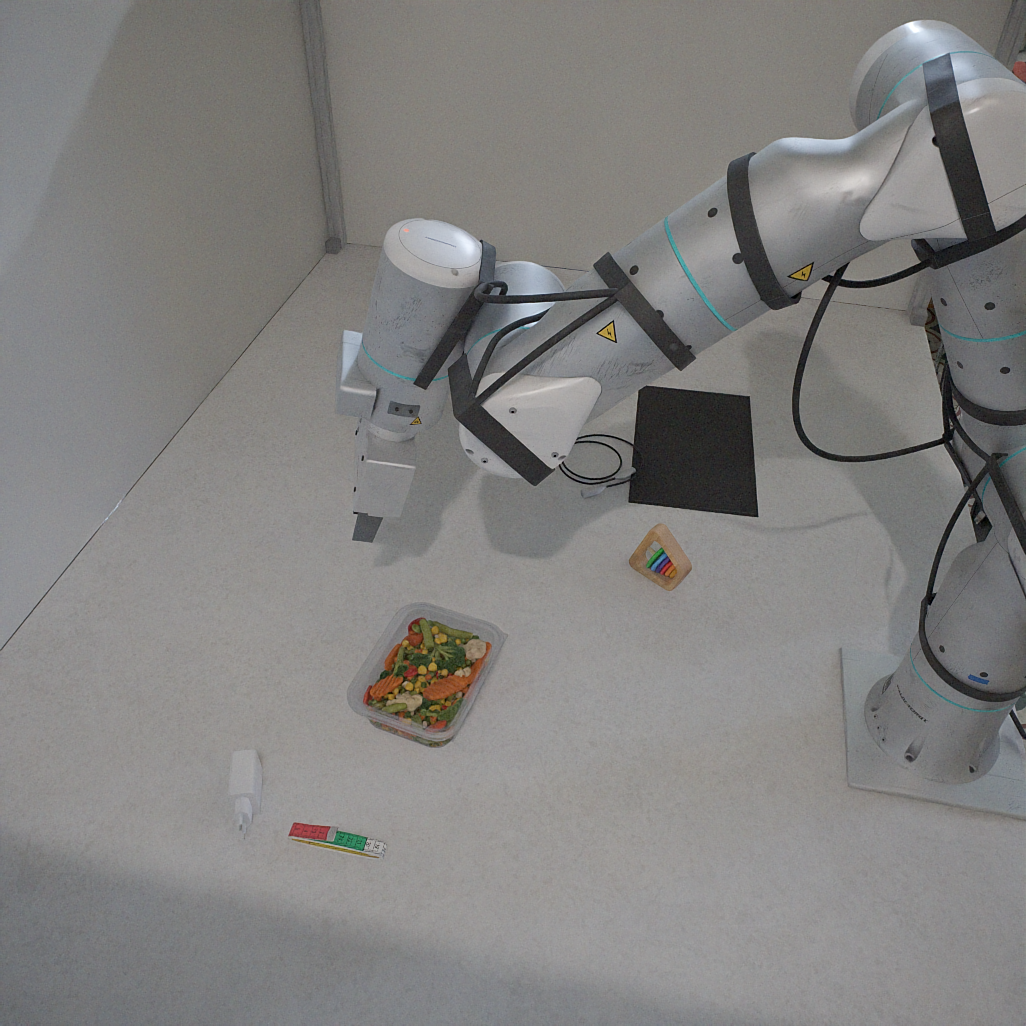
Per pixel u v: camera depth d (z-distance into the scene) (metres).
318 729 1.063
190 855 0.942
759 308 0.656
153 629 1.173
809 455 1.468
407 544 1.299
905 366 1.674
